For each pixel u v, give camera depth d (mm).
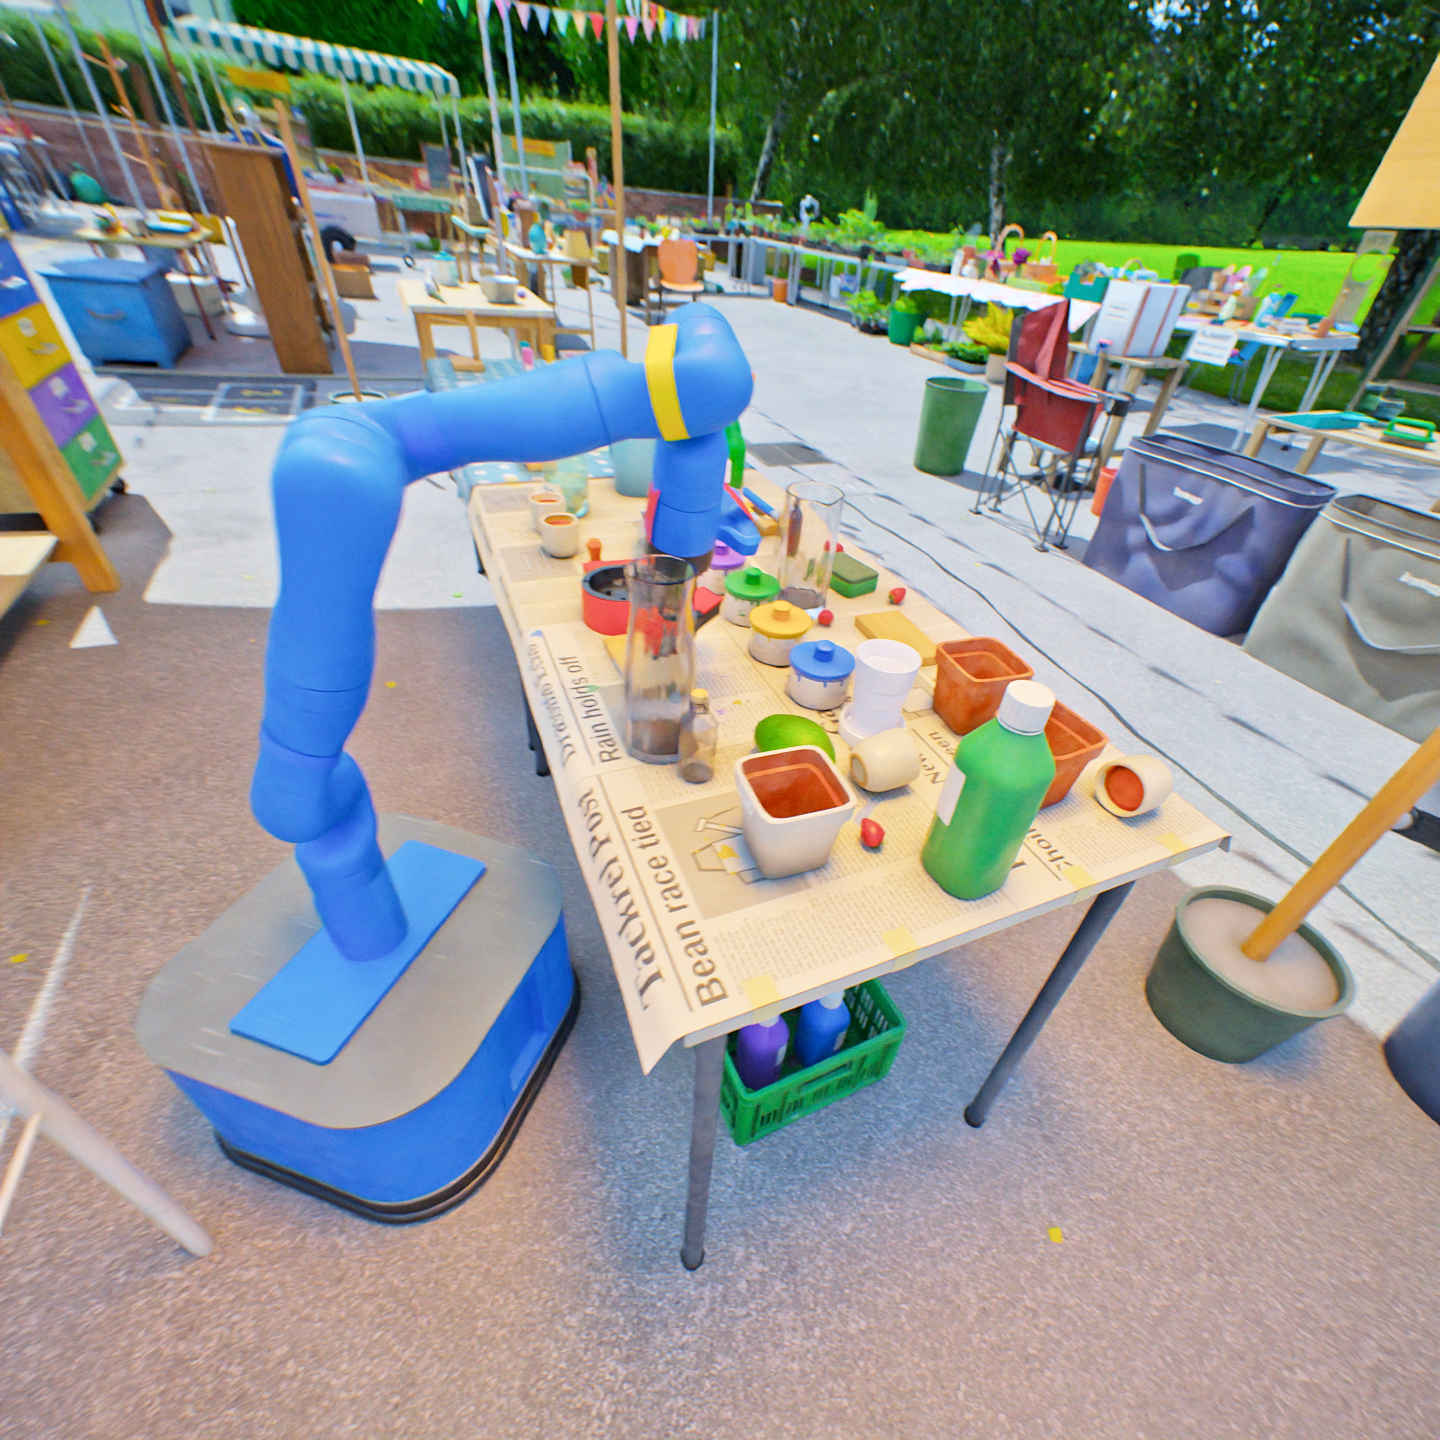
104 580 2273
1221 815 1834
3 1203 641
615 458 1334
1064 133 8562
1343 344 4661
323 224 9048
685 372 534
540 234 4898
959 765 568
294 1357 880
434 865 1113
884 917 599
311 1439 829
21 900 1364
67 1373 864
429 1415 848
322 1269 947
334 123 13028
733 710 824
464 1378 873
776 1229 1017
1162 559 2799
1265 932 1201
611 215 12655
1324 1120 1215
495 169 14192
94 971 1258
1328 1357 965
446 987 958
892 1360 915
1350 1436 907
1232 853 1723
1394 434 2691
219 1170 1029
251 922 1016
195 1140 1058
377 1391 861
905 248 7770
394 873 1094
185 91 12342
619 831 655
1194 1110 1207
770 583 980
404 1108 831
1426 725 2147
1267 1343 969
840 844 664
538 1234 991
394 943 983
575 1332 912
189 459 3301
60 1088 1105
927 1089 1198
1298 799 1912
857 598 1086
